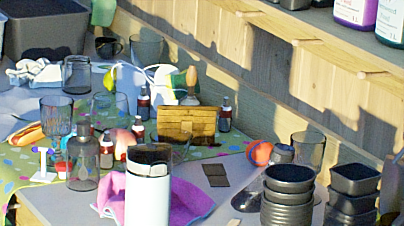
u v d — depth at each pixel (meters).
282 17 2.309
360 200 2.019
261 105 2.667
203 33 3.005
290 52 2.650
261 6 2.372
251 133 2.730
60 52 3.206
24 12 3.276
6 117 2.769
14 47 3.149
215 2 2.776
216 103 2.857
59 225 2.268
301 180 2.147
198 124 2.645
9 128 2.720
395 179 2.168
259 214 2.351
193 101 2.796
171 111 2.629
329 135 2.441
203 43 3.015
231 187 2.470
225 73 2.794
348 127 2.500
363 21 2.185
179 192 2.317
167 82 2.783
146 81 2.829
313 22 2.245
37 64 3.030
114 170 2.518
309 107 2.620
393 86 2.218
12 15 3.242
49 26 3.150
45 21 3.137
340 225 2.046
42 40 3.162
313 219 2.339
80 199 2.384
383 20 2.110
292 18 2.277
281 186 2.074
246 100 2.724
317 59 2.559
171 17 3.150
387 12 2.094
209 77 2.867
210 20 2.960
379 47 2.108
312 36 2.434
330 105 2.548
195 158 2.601
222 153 2.636
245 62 2.840
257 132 2.704
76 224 2.275
